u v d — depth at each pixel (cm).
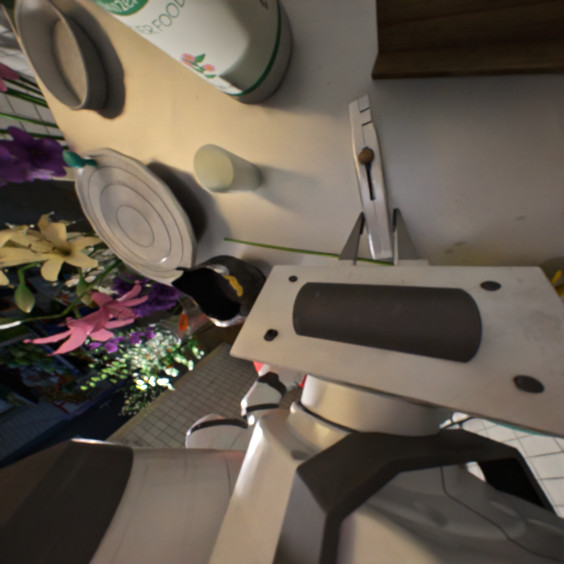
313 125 16.6
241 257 28.9
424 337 6.6
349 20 12.7
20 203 235.8
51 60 22.3
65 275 284.7
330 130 16.3
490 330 7.1
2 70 29.6
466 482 6.2
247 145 19.6
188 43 10.8
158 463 10.0
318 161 18.0
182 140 22.1
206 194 25.0
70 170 66.1
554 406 5.4
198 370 191.3
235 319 23.3
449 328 6.3
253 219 24.3
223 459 11.6
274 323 10.1
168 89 19.6
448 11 9.4
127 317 43.3
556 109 11.6
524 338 6.6
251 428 51.4
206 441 46.2
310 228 22.0
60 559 6.1
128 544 7.0
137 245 32.1
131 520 7.5
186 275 25.7
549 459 45.6
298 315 8.5
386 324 7.0
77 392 302.2
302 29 13.8
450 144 14.1
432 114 13.6
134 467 9.3
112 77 21.2
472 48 11.1
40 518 6.5
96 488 7.8
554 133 12.1
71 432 300.2
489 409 5.8
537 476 46.1
